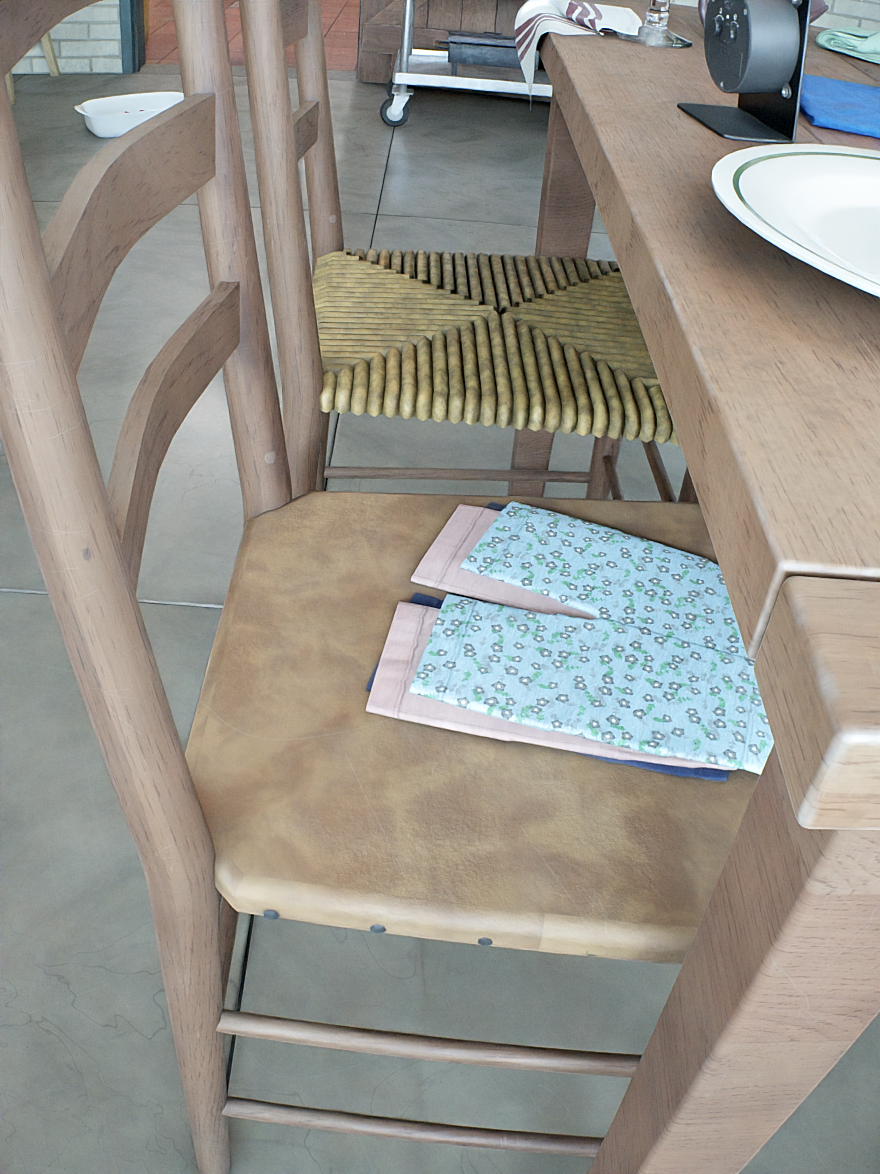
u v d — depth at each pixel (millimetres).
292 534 759
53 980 938
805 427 329
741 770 608
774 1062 413
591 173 618
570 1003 966
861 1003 380
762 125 658
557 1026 946
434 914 521
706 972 429
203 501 1570
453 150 3142
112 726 444
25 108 3374
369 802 572
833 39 1000
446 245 2472
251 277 678
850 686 234
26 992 924
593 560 744
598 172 592
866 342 389
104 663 422
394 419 1799
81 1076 866
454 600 702
